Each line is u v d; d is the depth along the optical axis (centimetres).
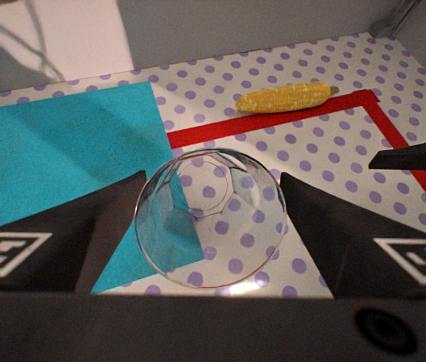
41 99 43.4
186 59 49.5
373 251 6.6
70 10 36.0
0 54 38.2
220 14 43.5
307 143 43.4
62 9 35.6
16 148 38.6
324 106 47.4
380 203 39.4
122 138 40.7
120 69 46.9
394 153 14.7
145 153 39.8
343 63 53.1
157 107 44.0
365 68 53.0
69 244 7.2
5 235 7.1
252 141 42.8
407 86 51.5
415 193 40.6
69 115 41.9
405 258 6.2
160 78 47.5
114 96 44.4
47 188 36.2
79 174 37.5
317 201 10.1
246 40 49.9
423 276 5.6
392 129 46.1
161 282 32.3
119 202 10.9
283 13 47.2
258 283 33.0
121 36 41.5
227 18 44.5
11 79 42.2
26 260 6.1
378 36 56.9
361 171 41.7
